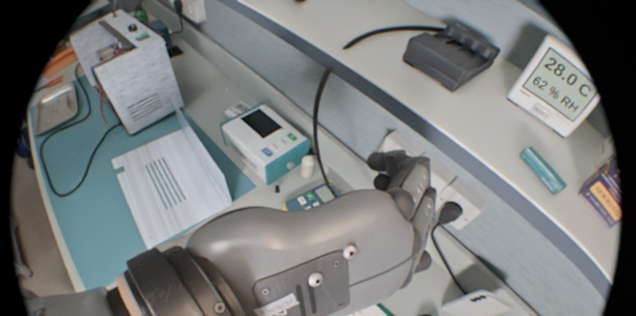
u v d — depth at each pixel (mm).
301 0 347
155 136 801
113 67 610
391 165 179
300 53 664
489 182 234
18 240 1412
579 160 251
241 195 726
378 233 115
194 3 834
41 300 71
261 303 101
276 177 747
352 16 349
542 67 237
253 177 764
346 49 297
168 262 85
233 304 89
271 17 324
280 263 100
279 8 340
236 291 98
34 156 721
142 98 731
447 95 273
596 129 296
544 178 217
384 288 131
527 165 231
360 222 112
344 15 348
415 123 260
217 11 826
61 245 597
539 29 288
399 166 169
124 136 789
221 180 649
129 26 660
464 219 527
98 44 775
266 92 843
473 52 309
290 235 103
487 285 590
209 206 696
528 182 221
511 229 496
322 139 762
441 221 547
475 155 232
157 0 1138
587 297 425
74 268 574
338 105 674
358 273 117
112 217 650
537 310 542
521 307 543
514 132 256
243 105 886
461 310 580
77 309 71
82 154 738
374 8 375
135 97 712
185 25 1003
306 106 776
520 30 309
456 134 241
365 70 278
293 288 104
